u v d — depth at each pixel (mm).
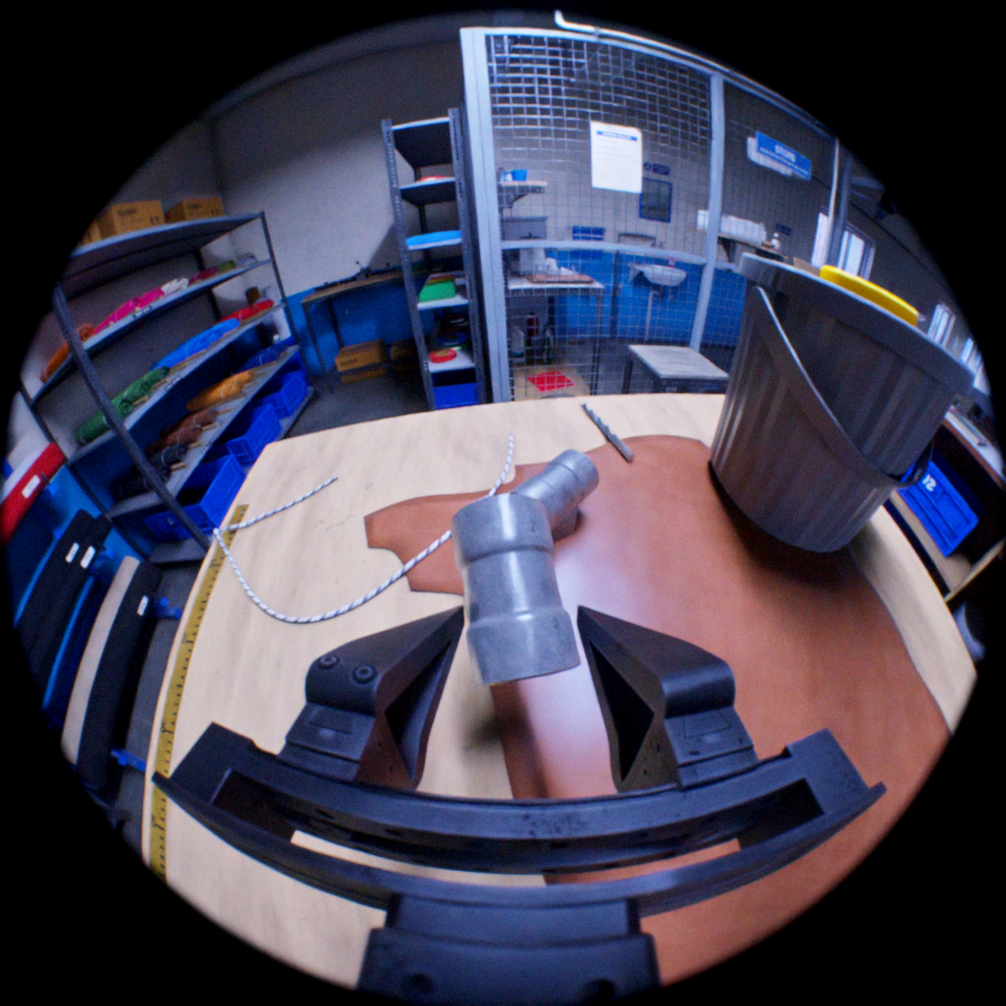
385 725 66
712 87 430
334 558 304
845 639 191
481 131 692
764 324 178
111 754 461
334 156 1475
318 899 99
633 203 2024
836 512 203
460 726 199
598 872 120
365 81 987
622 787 74
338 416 2267
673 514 312
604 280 2603
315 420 2274
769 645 208
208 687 204
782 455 222
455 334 1725
